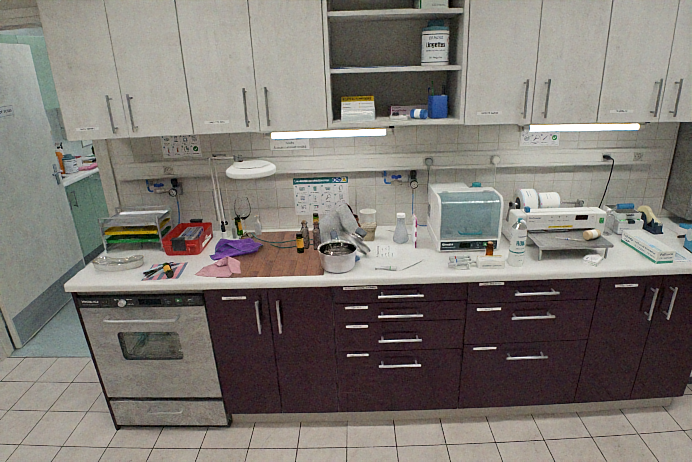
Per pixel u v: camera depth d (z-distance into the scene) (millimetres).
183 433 2198
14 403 2403
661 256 1838
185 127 1895
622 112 1861
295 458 2042
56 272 3371
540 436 2100
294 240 2243
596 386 2097
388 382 2083
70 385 2552
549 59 1785
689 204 2166
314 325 1965
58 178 3454
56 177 3427
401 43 2053
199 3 1712
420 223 2412
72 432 2205
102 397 2453
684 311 1938
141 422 2185
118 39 1760
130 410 2156
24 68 3070
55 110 4485
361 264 1964
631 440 2037
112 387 2102
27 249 3038
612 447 2007
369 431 2183
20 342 2898
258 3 1713
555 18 1725
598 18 1722
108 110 1827
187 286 1860
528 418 2214
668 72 1796
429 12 1741
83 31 1746
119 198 2364
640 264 1857
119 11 1720
